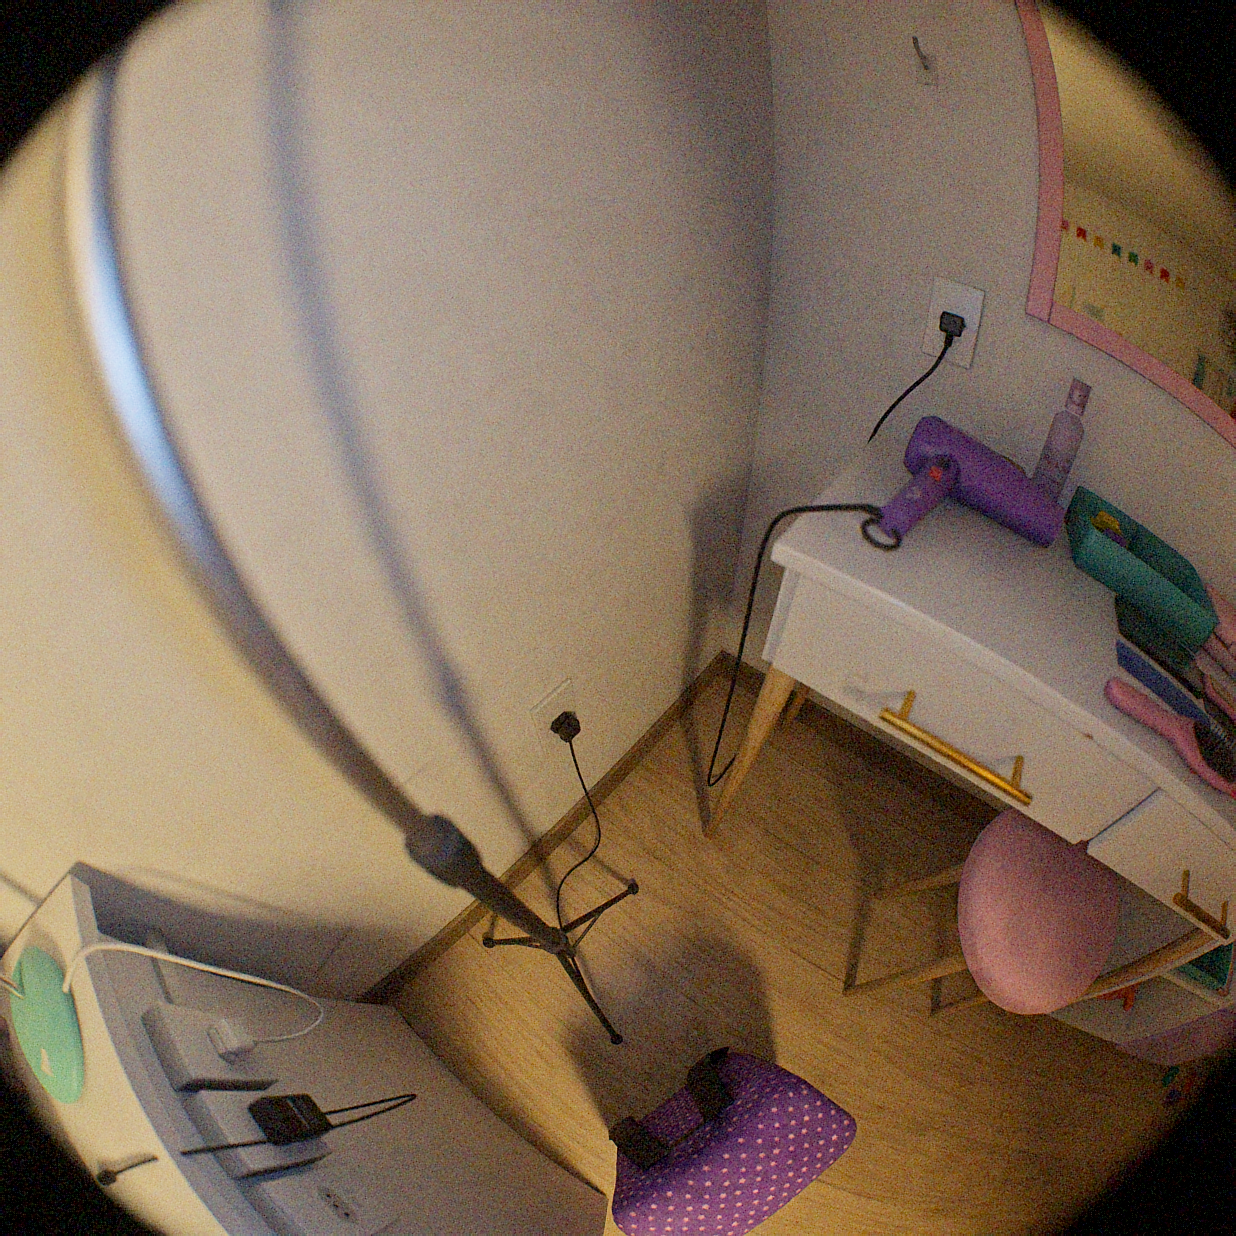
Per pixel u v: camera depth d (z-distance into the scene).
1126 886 0.406
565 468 0.456
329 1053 0.342
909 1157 0.319
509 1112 0.504
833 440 0.667
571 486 0.476
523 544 0.462
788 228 0.490
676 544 0.715
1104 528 0.349
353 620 0.344
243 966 0.351
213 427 0.195
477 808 0.618
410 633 0.399
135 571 0.185
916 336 0.475
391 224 0.209
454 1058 0.577
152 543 0.190
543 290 0.327
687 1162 0.256
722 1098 0.350
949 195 0.307
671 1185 0.229
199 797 0.271
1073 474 0.404
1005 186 0.242
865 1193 0.283
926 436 0.401
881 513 0.355
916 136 0.272
